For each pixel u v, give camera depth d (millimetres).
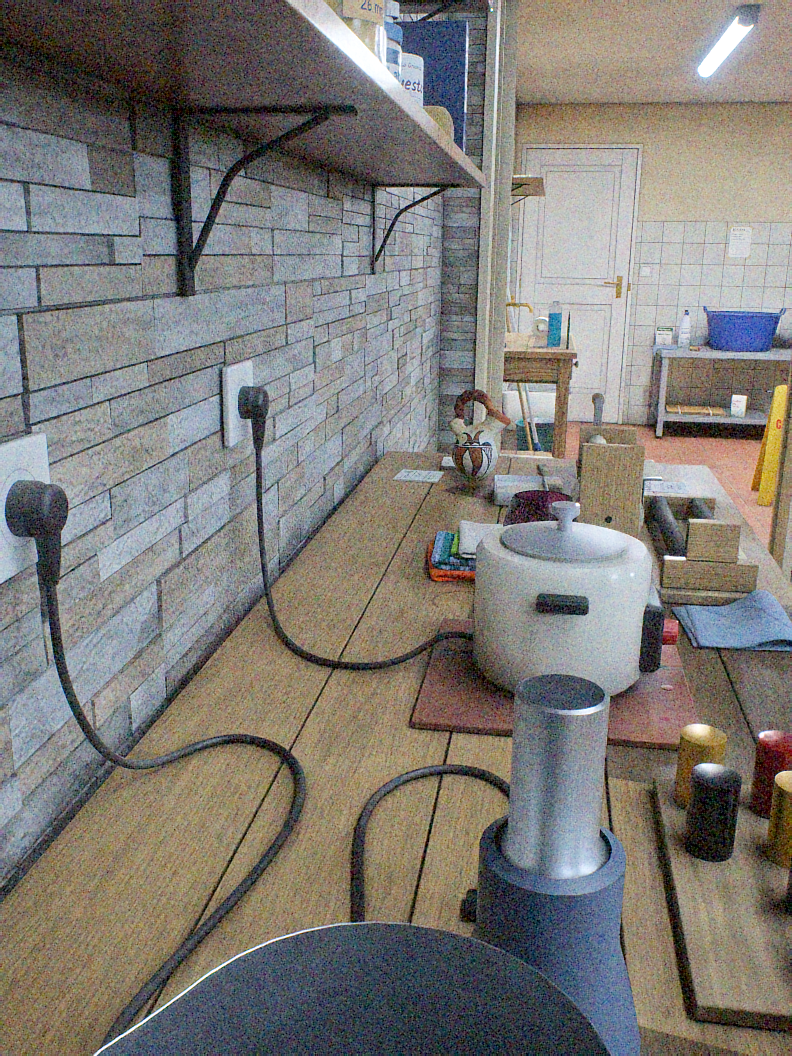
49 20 521
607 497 1262
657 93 6455
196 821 704
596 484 1260
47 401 665
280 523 1281
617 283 7162
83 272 707
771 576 1263
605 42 4926
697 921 587
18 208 622
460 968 340
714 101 6753
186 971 558
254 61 627
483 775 763
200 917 608
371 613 1113
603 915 379
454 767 771
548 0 4125
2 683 634
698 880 626
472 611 1124
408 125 933
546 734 366
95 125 719
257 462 1067
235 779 760
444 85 1540
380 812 719
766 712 886
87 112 706
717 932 578
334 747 812
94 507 746
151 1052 301
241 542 1118
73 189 695
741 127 6814
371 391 1889
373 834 692
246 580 1153
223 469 1047
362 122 917
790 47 4978
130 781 755
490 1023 337
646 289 7195
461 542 1250
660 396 6828
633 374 7374
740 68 5554
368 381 1849
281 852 669
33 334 641
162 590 889
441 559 1234
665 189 6996
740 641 1027
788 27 4546
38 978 551
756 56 5215
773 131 6790
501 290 3104
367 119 895
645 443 6728
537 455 5080
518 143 7064
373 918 605
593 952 381
